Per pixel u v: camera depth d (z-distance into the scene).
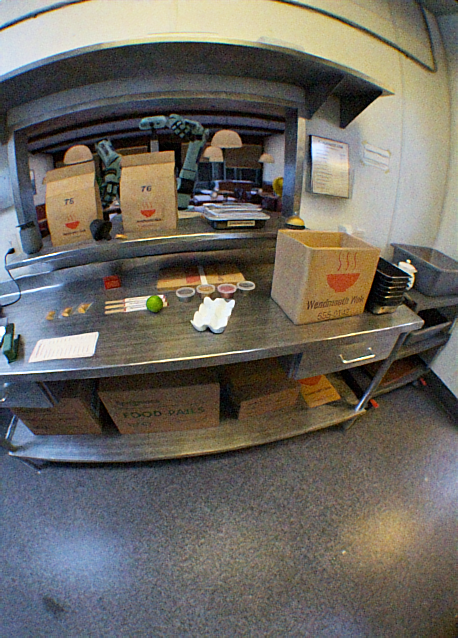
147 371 0.608
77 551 0.652
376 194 1.025
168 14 0.353
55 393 0.681
